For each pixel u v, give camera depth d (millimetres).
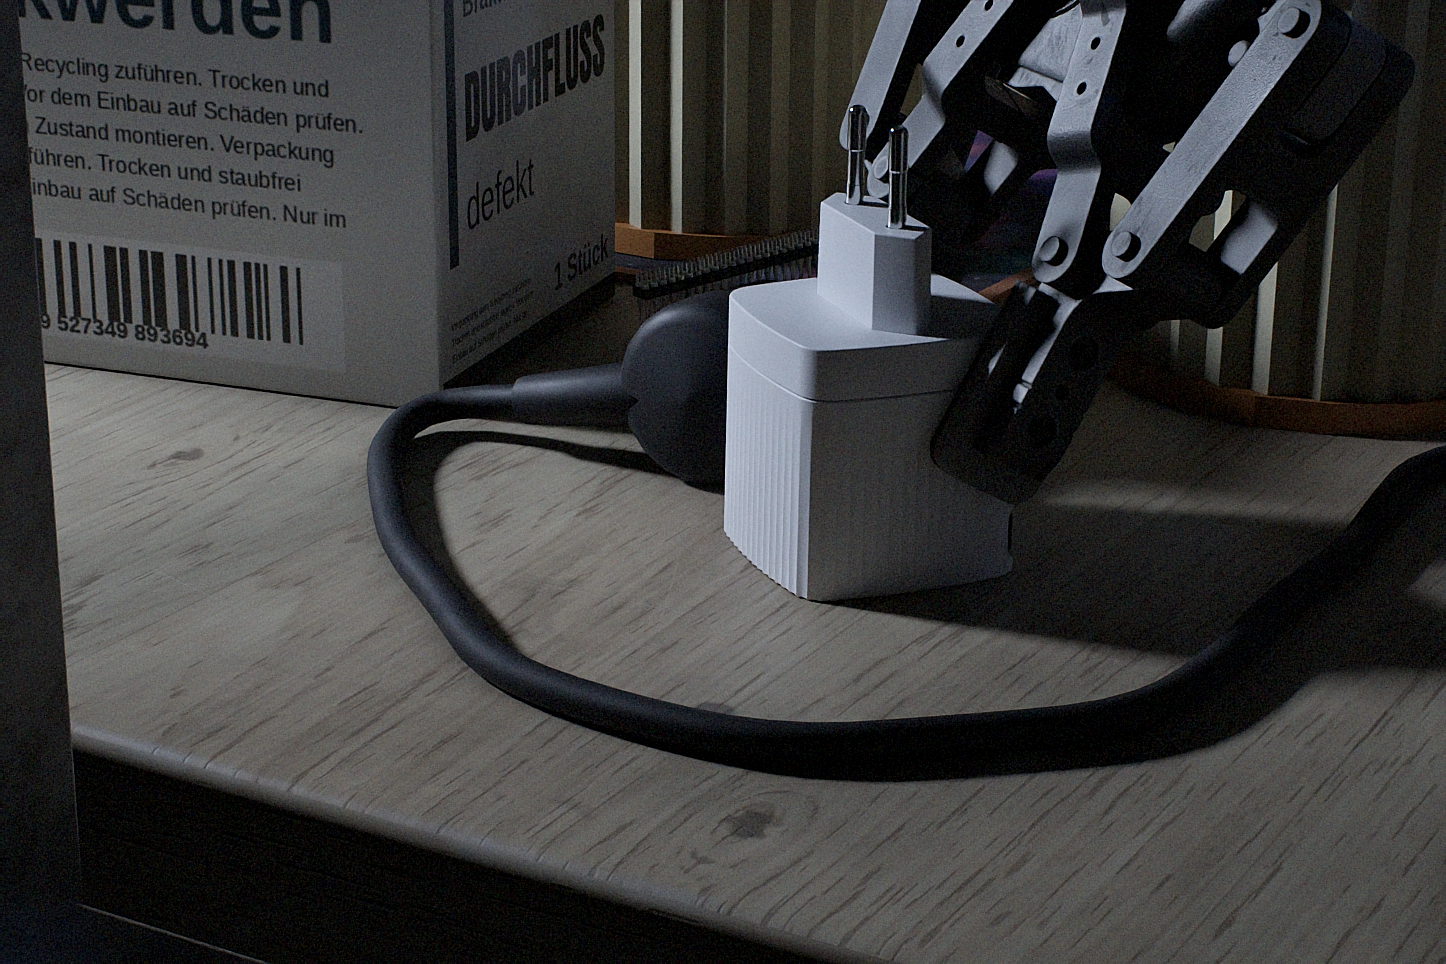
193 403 651
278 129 636
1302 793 468
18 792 378
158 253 657
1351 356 633
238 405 650
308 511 587
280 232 644
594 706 487
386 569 557
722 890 436
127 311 665
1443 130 615
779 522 547
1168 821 458
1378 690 507
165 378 668
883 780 472
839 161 753
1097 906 432
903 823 457
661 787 469
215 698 500
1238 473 612
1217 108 504
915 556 545
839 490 536
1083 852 448
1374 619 537
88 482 602
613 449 623
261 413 645
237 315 655
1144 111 535
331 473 608
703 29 735
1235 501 596
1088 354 533
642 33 738
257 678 508
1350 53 496
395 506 570
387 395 647
